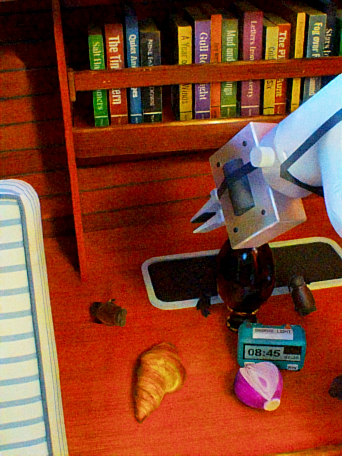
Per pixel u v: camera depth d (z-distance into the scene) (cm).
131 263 122.0
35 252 58.3
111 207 132.8
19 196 56.3
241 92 107.4
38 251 59.8
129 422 86.5
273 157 57.7
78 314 108.3
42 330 58.9
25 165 125.0
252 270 94.1
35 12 115.6
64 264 122.3
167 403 89.5
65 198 129.5
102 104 106.4
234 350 99.1
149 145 105.5
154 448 82.4
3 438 58.3
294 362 93.1
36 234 59.5
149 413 86.4
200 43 101.5
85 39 119.1
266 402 83.6
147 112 108.3
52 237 131.9
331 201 50.3
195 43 101.4
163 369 89.1
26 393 58.2
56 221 130.8
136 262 122.3
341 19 104.3
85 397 90.9
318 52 105.7
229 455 81.0
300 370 94.7
